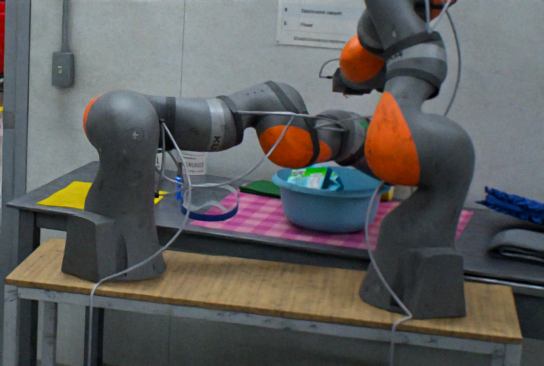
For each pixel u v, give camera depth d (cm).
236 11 400.3
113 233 305.4
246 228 346.9
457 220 290.0
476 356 385.6
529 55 367.0
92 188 308.8
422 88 290.8
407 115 287.4
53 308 339.8
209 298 294.6
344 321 284.5
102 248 303.6
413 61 292.9
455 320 284.5
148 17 412.5
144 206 307.3
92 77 423.6
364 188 358.4
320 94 393.3
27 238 369.0
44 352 342.5
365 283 297.2
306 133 314.8
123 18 416.0
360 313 287.3
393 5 298.5
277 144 311.6
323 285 306.5
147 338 429.3
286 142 312.6
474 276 316.3
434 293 283.8
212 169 411.2
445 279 283.8
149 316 427.9
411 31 295.5
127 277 304.9
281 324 288.7
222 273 313.6
